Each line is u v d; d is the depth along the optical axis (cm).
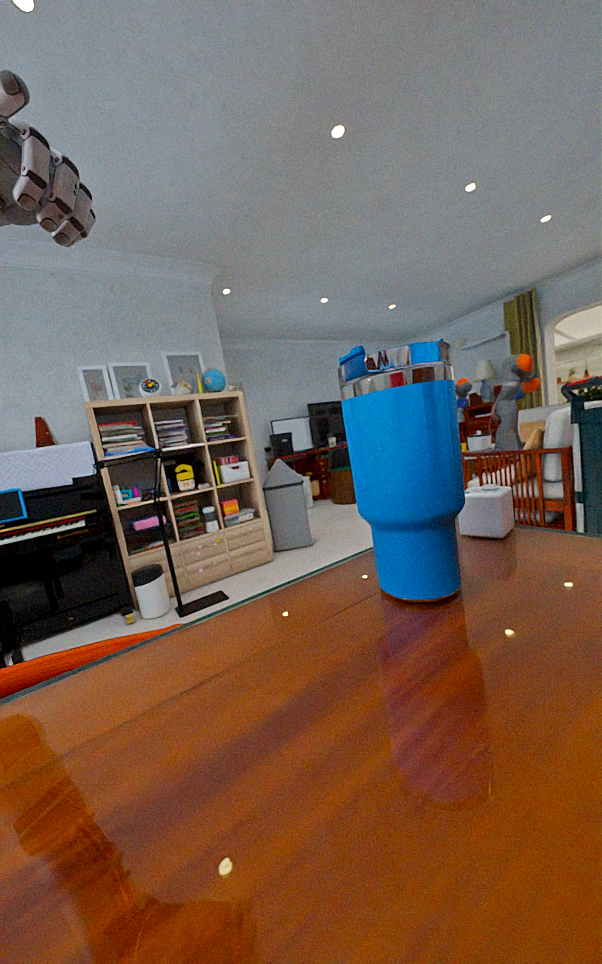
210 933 12.0
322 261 309.5
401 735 18.4
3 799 18.5
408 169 214.7
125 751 20.4
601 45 157.6
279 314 418.7
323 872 13.2
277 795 16.3
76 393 247.0
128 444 230.8
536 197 266.7
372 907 12.0
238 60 139.2
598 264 415.8
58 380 241.2
